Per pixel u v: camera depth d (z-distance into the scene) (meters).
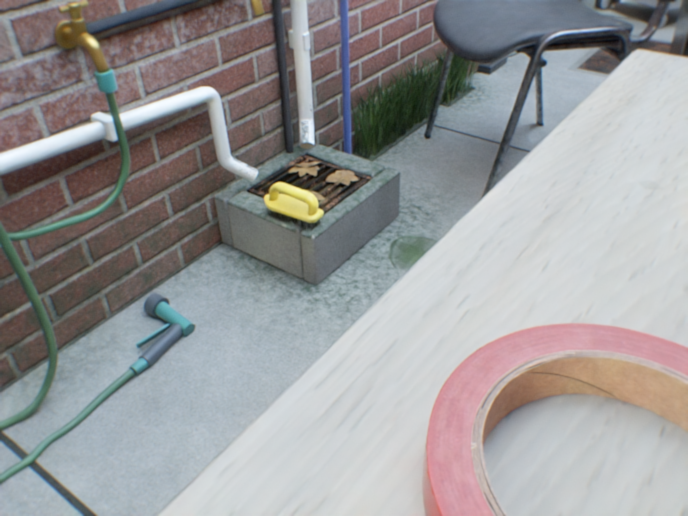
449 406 0.180
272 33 1.540
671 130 0.358
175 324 1.354
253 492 0.179
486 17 1.659
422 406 0.202
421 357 0.220
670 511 0.171
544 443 0.190
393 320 0.235
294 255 1.483
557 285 0.249
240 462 0.187
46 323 1.123
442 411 0.178
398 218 1.726
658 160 0.330
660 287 0.247
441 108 2.308
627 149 0.340
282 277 1.528
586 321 0.232
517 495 0.176
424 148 2.056
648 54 0.457
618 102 0.390
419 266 0.261
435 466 0.164
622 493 0.176
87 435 1.163
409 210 1.757
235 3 1.409
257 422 0.199
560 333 0.203
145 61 1.268
